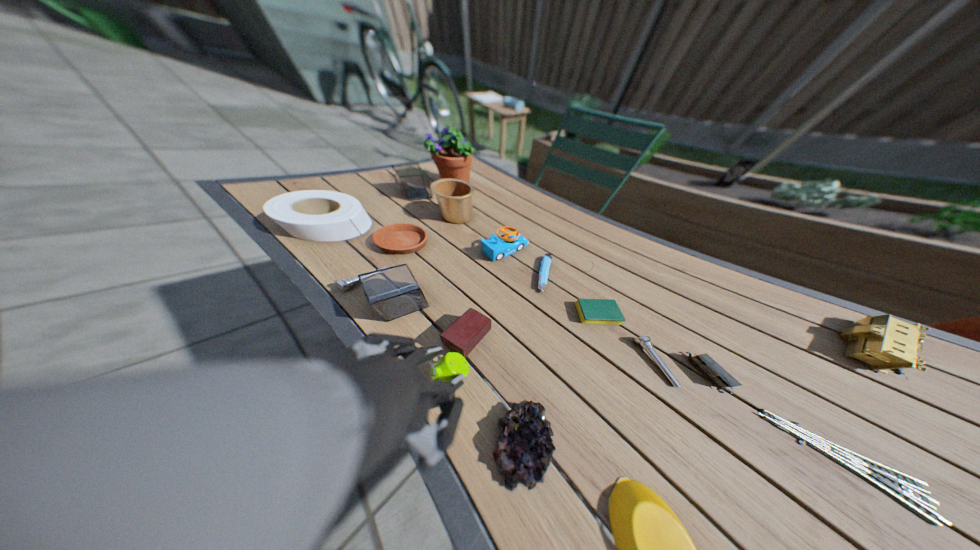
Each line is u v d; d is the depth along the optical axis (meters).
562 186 1.942
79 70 2.584
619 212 1.728
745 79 3.020
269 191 0.638
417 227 0.576
